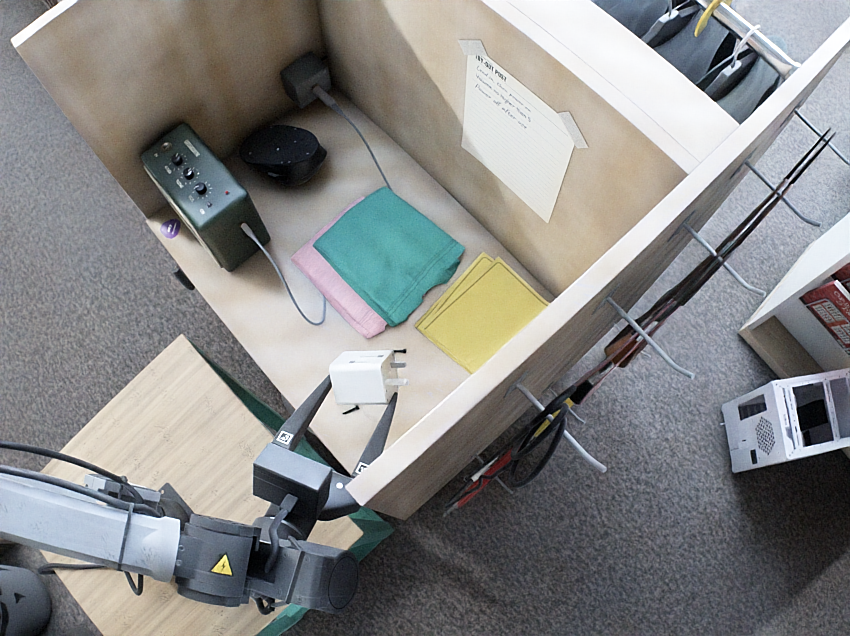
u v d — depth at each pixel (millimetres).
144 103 760
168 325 1852
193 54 757
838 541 1655
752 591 1621
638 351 1094
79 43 612
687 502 1704
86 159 2031
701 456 1743
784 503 1697
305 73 904
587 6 562
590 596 1629
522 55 576
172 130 817
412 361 877
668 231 536
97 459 814
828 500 1695
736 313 1874
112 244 1932
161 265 1910
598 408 1786
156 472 811
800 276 1650
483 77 656
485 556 1664
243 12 761
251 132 972
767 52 646
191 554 485
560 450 1751
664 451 1749
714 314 1872
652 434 1763
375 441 686
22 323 1850
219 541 493
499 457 1745
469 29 612
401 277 892
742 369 1820
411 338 886
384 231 904
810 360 1782
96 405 1776
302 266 899
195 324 1853
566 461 1742
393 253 901
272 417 1363
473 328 885
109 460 814
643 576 1643
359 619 1611
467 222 939
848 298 1323
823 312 1530
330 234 897
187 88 797
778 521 1681
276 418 1390
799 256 1936
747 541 1666
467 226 938
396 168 966
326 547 556
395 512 815
